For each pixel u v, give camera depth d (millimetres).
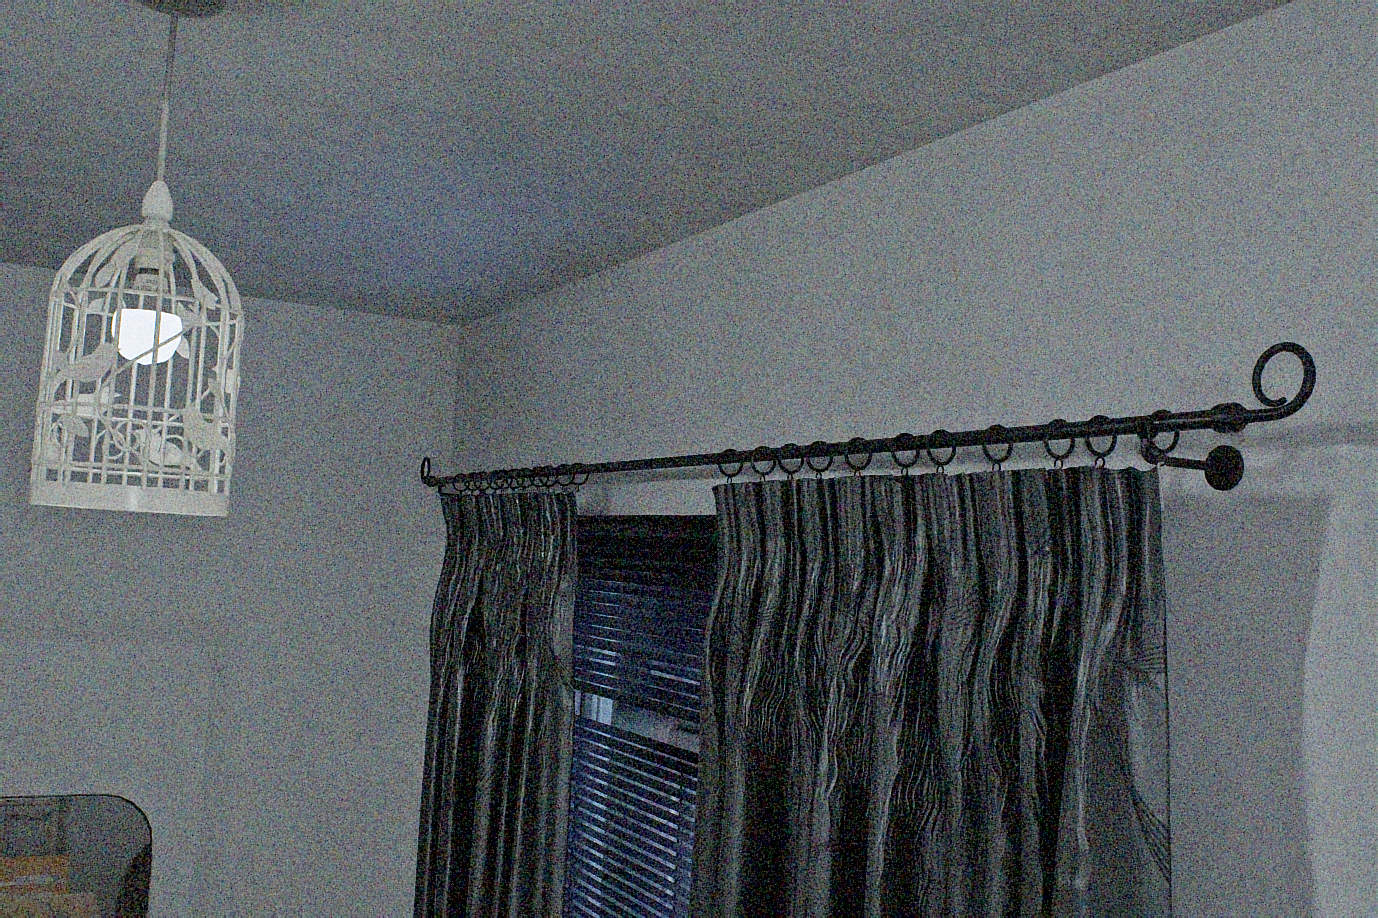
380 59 1475
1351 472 1109
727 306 2067
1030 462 1446
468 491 3067
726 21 1316
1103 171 1387
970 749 1328
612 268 2462
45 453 1185
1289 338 1172
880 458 1686
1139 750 1146
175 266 2698
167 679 2884
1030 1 1230
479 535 2565
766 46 1374
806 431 1841
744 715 1590
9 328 2764
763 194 1923
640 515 2296
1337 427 1124
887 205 1718
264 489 2993
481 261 2482
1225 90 1257
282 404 3017
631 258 2384
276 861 2977
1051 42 1321
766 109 1564
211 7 1285
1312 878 1109
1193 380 1261
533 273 2562
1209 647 1219
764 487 1638
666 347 2240
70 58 1530
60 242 2533
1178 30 1275
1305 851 1116
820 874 1445
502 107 1611
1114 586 1161
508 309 2934
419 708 3141
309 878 3009
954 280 1586
